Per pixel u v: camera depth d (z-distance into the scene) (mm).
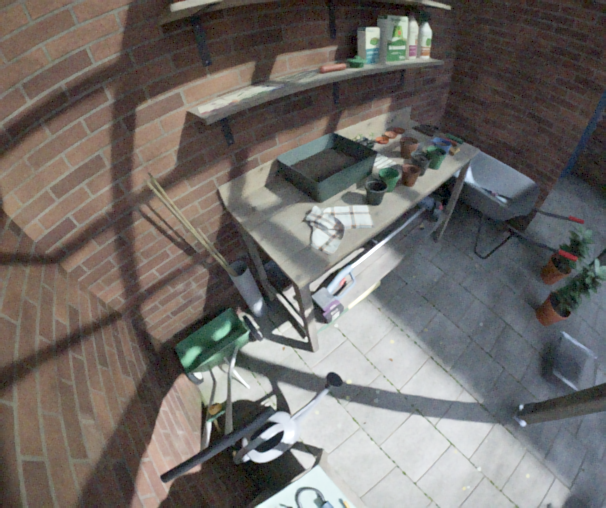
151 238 922
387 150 1220
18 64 295
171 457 634
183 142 780
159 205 866
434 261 1753
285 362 1436
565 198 2039
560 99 930
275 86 717
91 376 555
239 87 773
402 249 1487
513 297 1464
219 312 1511
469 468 895
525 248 1710
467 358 1283
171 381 1082
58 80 396
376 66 863
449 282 1626
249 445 861
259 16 623
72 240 688
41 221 571
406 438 1076
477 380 1188
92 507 256
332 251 825
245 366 1440
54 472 242
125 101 567
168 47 541
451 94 1596
